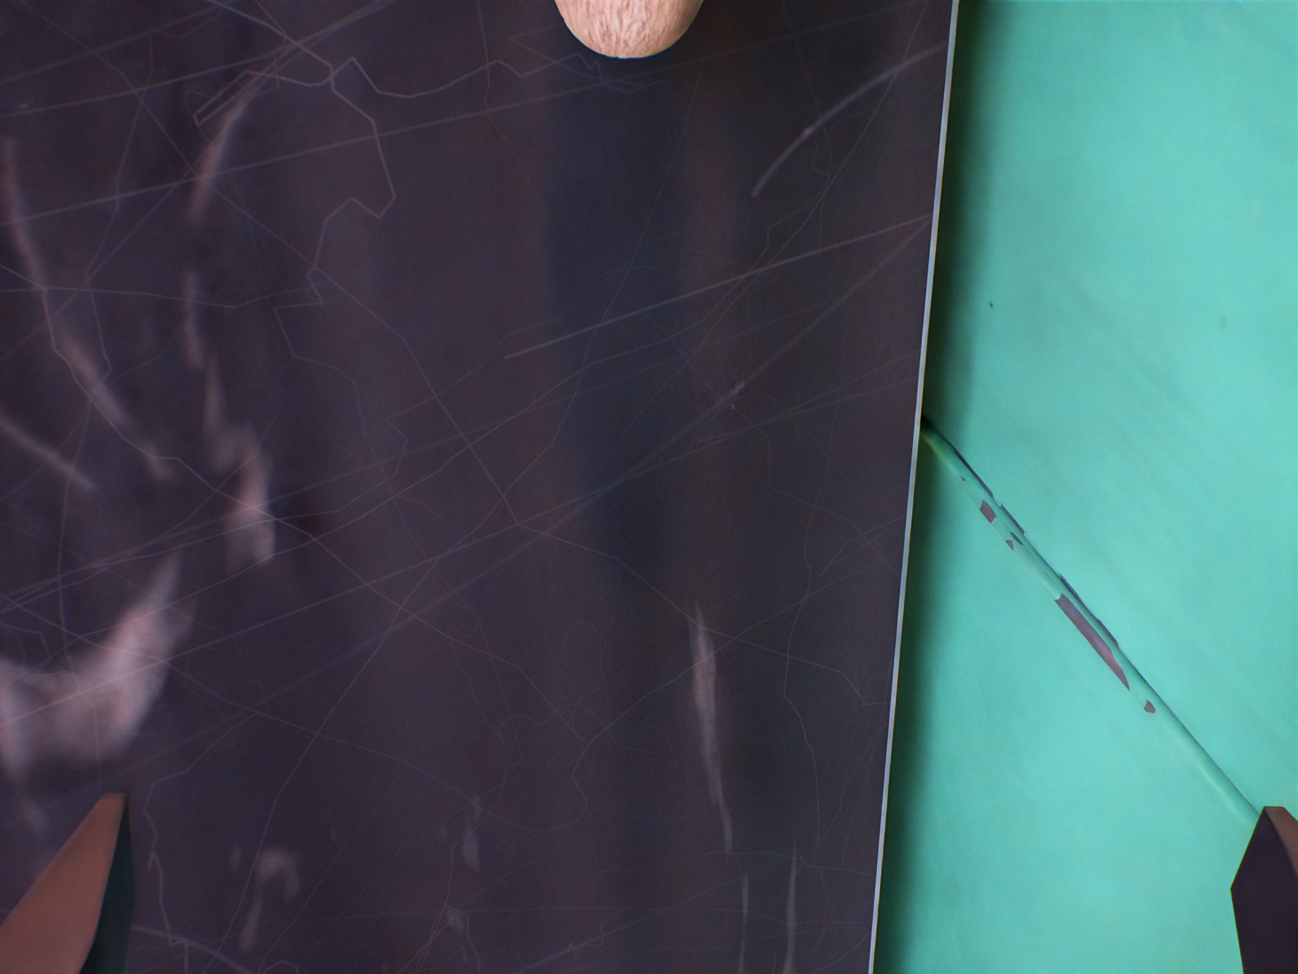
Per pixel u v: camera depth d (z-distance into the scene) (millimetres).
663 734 368
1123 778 340
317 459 308
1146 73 288
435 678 341
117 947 158
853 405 341
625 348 317
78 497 296
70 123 265
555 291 306
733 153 304
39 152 266
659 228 307
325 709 336
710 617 356
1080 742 351
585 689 355
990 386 350
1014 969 398
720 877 397
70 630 309
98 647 312
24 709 314
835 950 423
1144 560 318
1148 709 328
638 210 304
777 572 356
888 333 335
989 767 387
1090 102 302
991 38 324
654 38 267
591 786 369
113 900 155
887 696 385
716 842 390
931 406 373
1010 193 329
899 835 435
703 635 358
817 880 408
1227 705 306
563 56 285
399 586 327
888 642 377
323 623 326
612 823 377
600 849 379
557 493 328
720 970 413
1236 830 313
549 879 379
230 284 286
